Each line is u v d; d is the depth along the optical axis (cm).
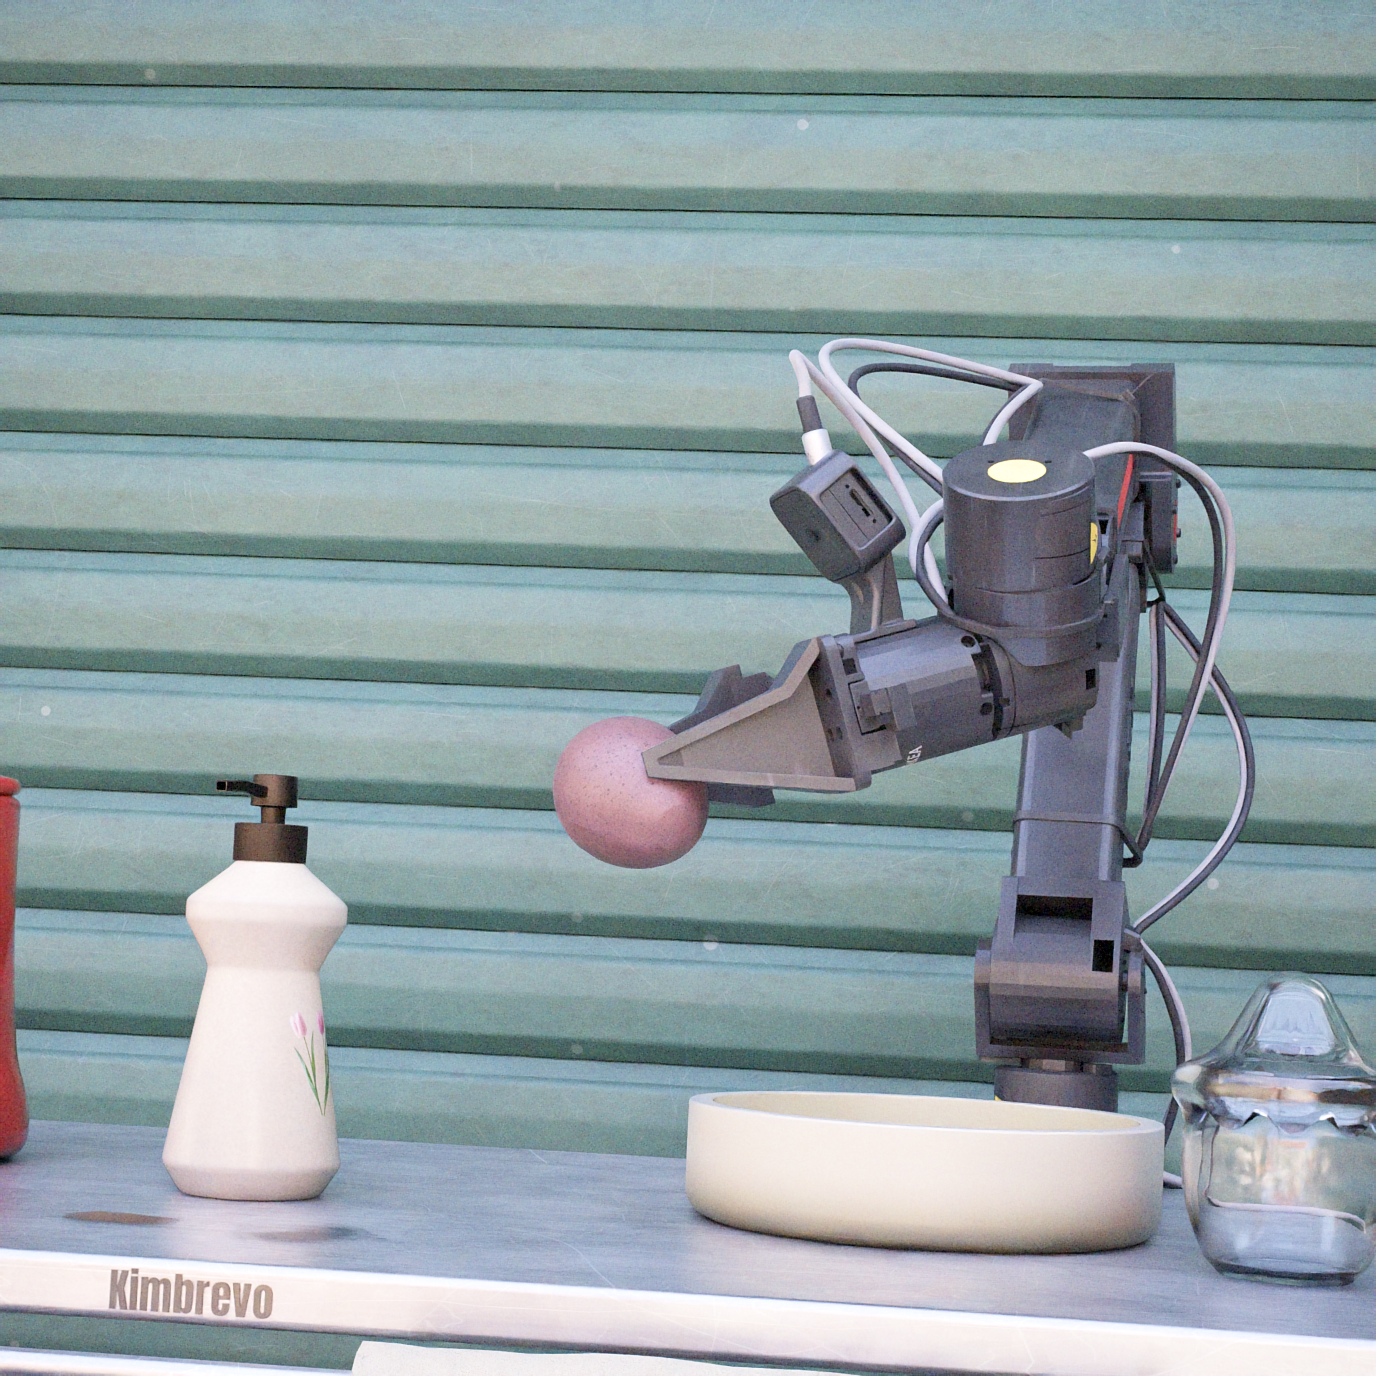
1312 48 163.3
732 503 165.0
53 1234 95.5
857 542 108.3
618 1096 162.9
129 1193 109.7
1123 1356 86.7
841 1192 103.4
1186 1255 106.4
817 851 162.8
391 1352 84.5
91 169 171.9
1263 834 160.3
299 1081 110.0
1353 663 159.8
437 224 169.2
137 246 170.9
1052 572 107.4
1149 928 160.0
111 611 169.1
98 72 172.9
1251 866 159.8
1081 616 108.6
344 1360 163.3
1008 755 161.8
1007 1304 89.6
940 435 164.1
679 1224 108.3
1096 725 133.8
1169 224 164.4
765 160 166.7
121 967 167.0
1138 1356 86.6
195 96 172.2
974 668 108.5
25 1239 93.8
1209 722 161.5
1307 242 162.6
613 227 167.8
